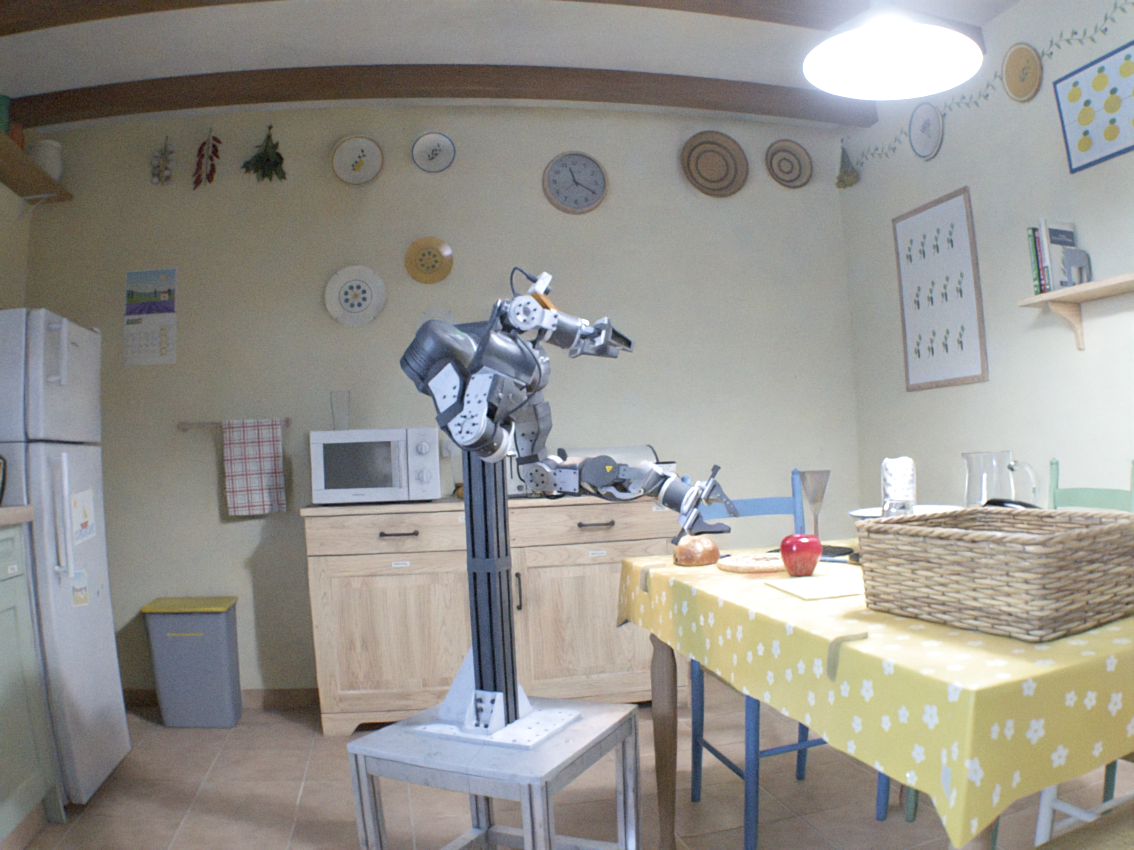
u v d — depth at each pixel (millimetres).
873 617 1157
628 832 1728
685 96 3351
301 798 2352
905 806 2019
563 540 3191
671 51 3122
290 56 2909
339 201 3457
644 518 3261
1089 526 1089
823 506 3891
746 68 3278
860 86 1666
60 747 2004
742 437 3812
